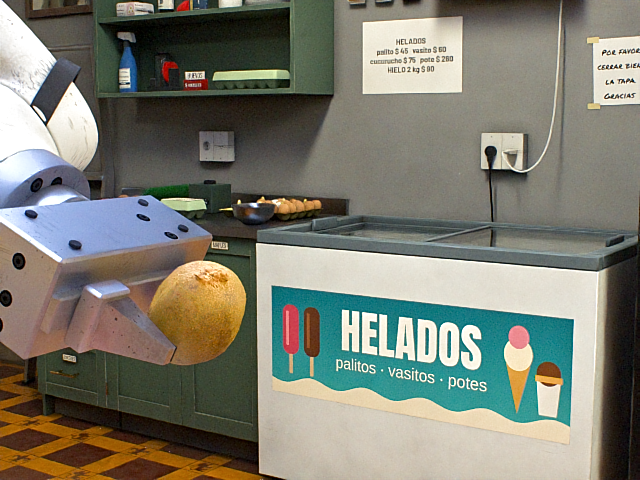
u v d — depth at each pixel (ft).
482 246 8.874
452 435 9.154
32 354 1.475
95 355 12.443
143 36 13.661
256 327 10.905
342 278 9.653
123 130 14.114
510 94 10.800
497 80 10.867
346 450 9.843
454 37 11.094
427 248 9.096
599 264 8.240
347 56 11.908
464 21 11.011
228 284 1.519
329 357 9.836
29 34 1.820
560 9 10.263
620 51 10.072
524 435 8.745
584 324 8.332
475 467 9.054
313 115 12.271
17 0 15.096
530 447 8.726
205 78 13.121
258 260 10.209
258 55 12.597
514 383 8.747
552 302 8.472
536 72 10.607
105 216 1.645
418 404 9.321
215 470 11.133
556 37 10.442
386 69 11.622
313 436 10.053
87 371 12.559
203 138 13.120
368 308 9.520
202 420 11.504
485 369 8.892
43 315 1.446
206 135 13.086
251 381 11.061
